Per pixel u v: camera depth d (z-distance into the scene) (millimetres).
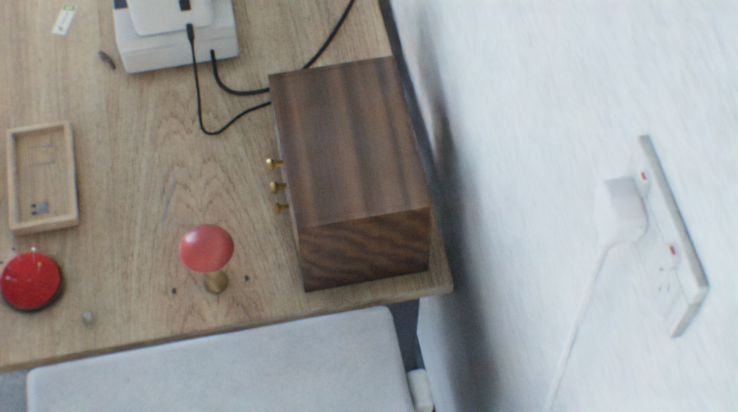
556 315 1054
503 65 1092
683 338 731
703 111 637
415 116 1709
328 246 1387
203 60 1672
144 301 1478
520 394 1283
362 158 1388
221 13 1630
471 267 1455
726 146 614
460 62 1298
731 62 590
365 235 1382
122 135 1618
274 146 1609
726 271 643
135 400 1311
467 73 1269
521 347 1234
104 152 1603
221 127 1626
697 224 674
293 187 1365
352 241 1388
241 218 1545
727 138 611
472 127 1293
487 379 1480
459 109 1352
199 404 1309
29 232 1528
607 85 795
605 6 770
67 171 1560
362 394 1315
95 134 1619
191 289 1488
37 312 1470
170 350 1345
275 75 1456
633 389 856
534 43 967
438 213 1649
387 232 1387
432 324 1921
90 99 1652
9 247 1521
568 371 1045
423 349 2104
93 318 1450
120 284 1491
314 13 1740
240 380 1324
